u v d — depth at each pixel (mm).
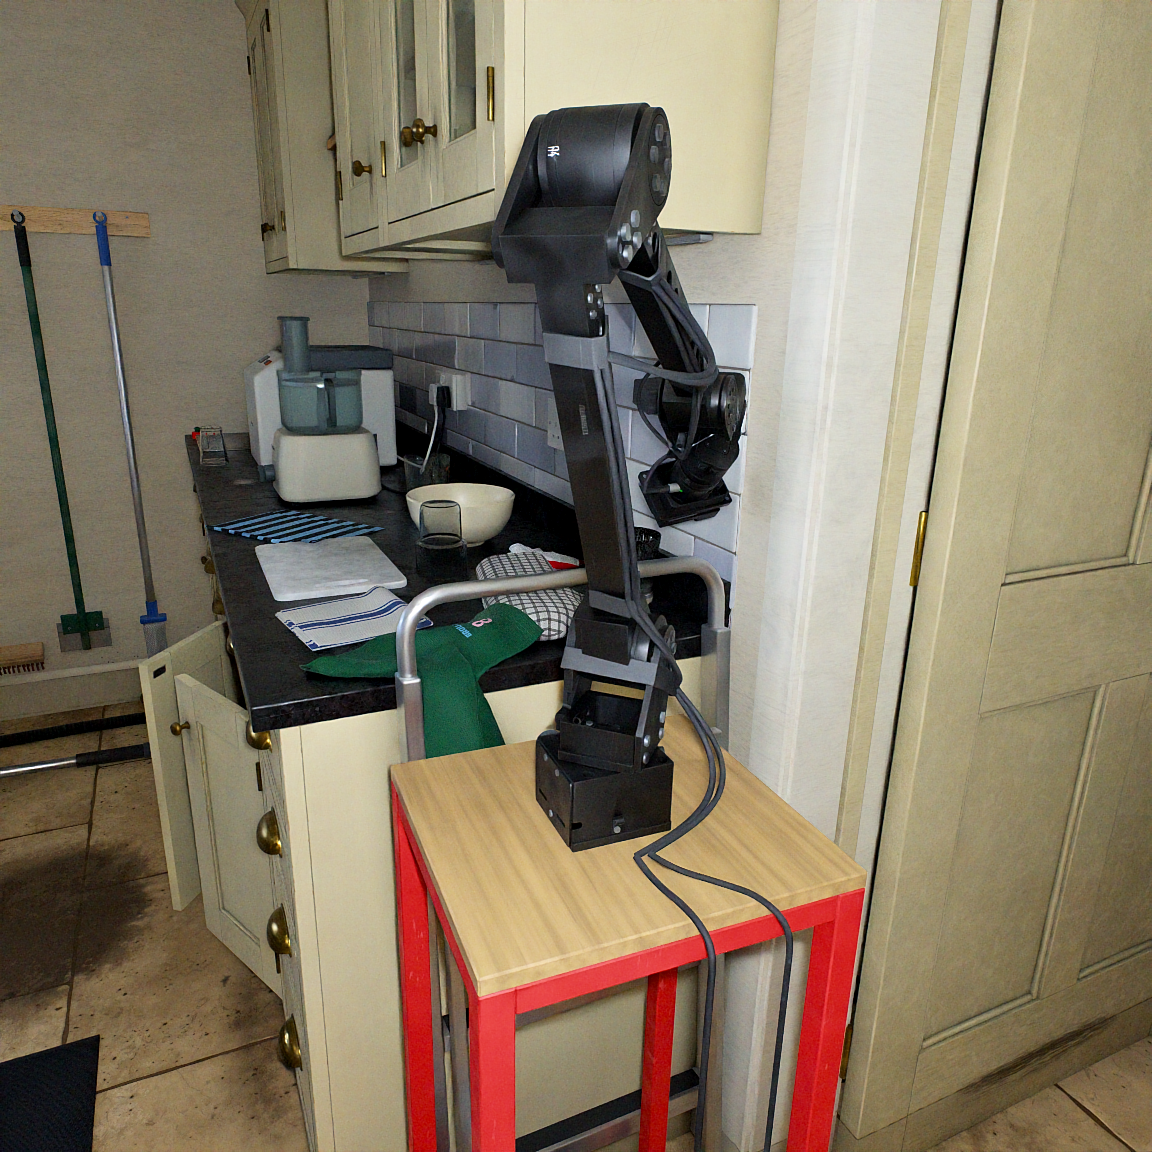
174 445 2833
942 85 890
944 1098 1394
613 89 913
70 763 2520
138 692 2988
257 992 1737
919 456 1038
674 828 764
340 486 1873
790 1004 1230
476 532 1522
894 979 1242
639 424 1344
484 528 1523
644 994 1318
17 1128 1437
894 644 1112
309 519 1743
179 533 2915
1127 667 1270
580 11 877
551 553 1475
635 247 533
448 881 689
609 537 662
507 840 743
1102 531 1175
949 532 1035
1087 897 1407
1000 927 1346
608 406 572
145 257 2652
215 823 1586
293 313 2872
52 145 2480
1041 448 1077
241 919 1602
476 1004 600
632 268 665
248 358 2853
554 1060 1277
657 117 544
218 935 1675
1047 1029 1474
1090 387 1084
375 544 1539
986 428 1008
